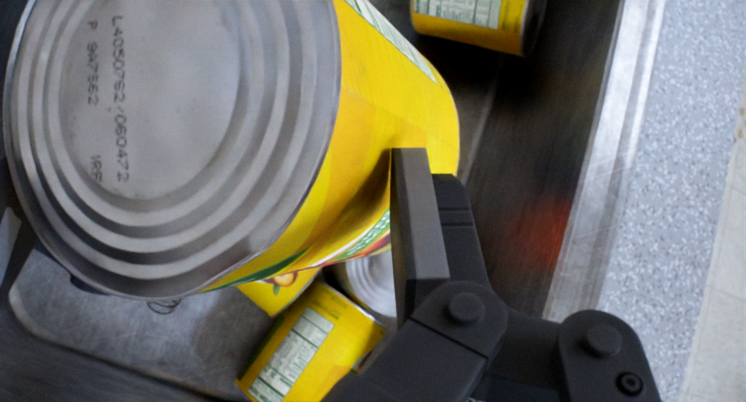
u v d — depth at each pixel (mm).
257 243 91
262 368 410
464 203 105
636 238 380
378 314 500
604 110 380
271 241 89
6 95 110
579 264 363
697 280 392
